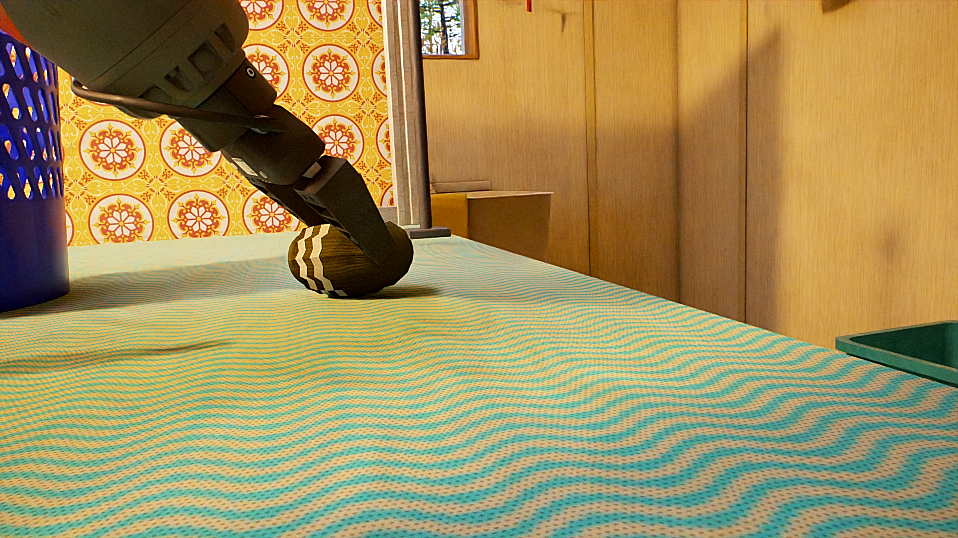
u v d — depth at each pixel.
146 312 0.480
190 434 0.238
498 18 2.298
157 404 0.273
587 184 2.468
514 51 2.328
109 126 1.113
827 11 1.845
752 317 2.242
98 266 0.794
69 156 1.103
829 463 0.192
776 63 2.042
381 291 0.521
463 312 0.427
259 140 0.409
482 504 0.178
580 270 2.500
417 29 0.933
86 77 0.368
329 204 0.403
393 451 0.215
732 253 2.312
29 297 0.529
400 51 1.197
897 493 0.173
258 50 1.162
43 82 0.541
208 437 0.235
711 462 0.196
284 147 0.405
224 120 0.367
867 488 0.176
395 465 0.204
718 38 2.287
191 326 0.424
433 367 0.307
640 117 2.501
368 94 1.221
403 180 1.217
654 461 0.199
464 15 2.323
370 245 0.454
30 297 0.530
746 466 0.192
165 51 0.360
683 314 0.391
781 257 2.091
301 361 0.329
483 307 0.440
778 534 0.157
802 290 2.019
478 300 0.465
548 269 0.595
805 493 0.175
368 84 1.218
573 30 2.383
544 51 2.360
